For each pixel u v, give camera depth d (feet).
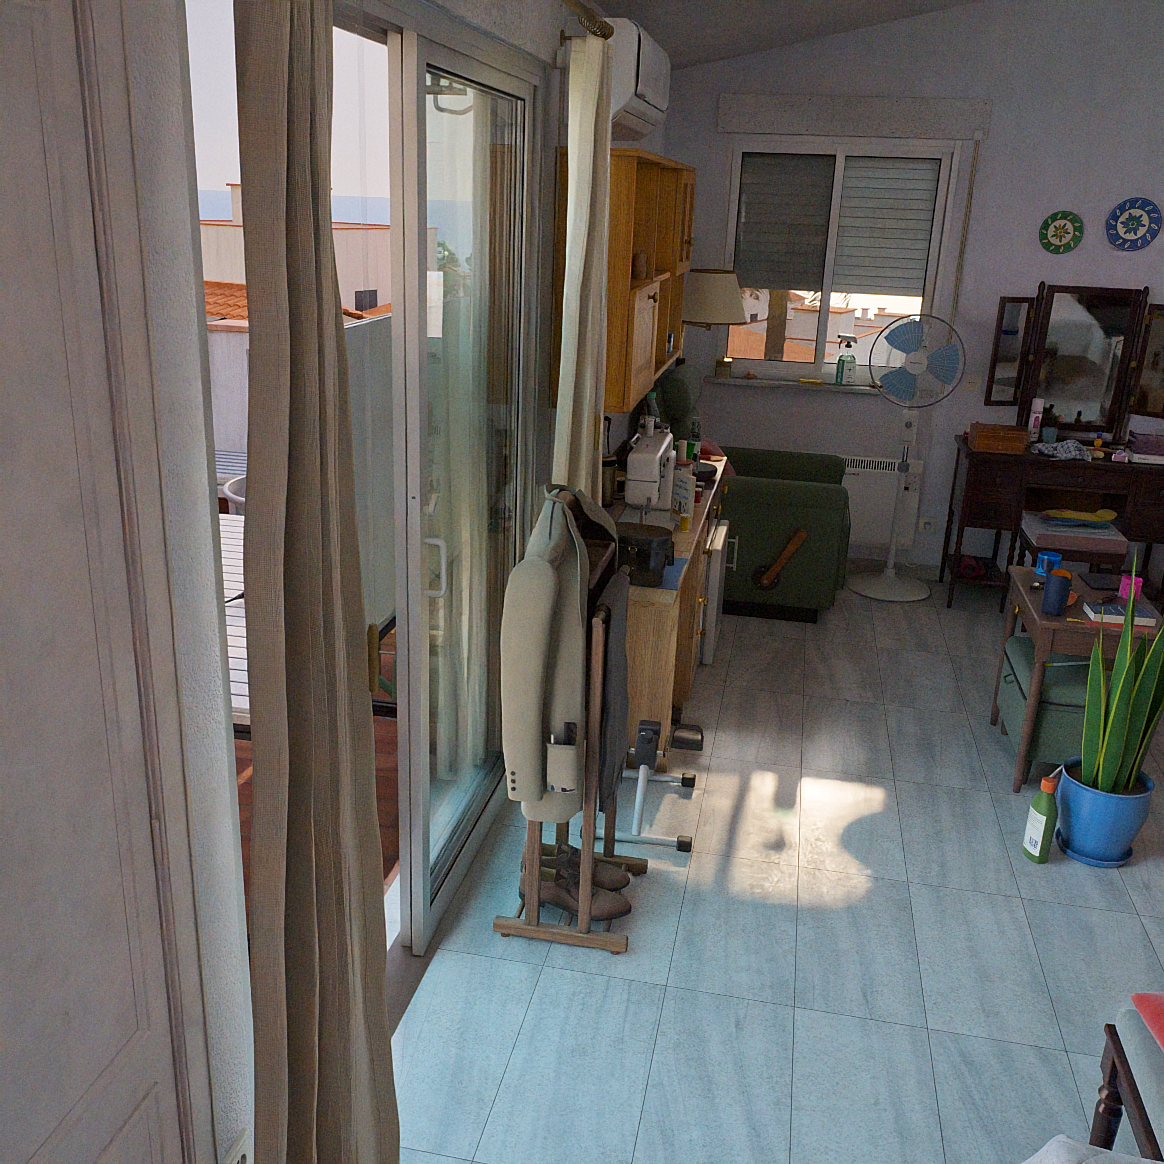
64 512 3.835
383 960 5.766
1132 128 16.193
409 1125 7.354
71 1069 4.203
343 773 5.077
